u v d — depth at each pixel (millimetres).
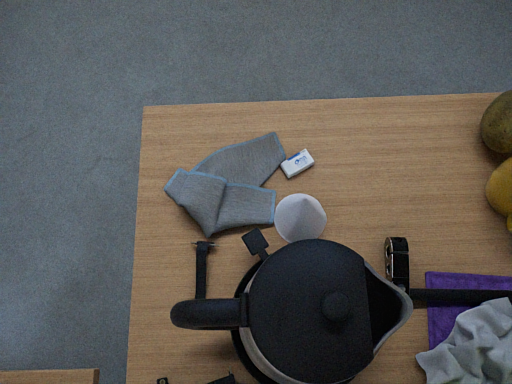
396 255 560
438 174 634
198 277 587
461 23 1782
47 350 1436
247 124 669
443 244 602
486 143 619
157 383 555
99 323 1457
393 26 1789
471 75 1705
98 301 1480
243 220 603
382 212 619
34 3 1888
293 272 376
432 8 1810
